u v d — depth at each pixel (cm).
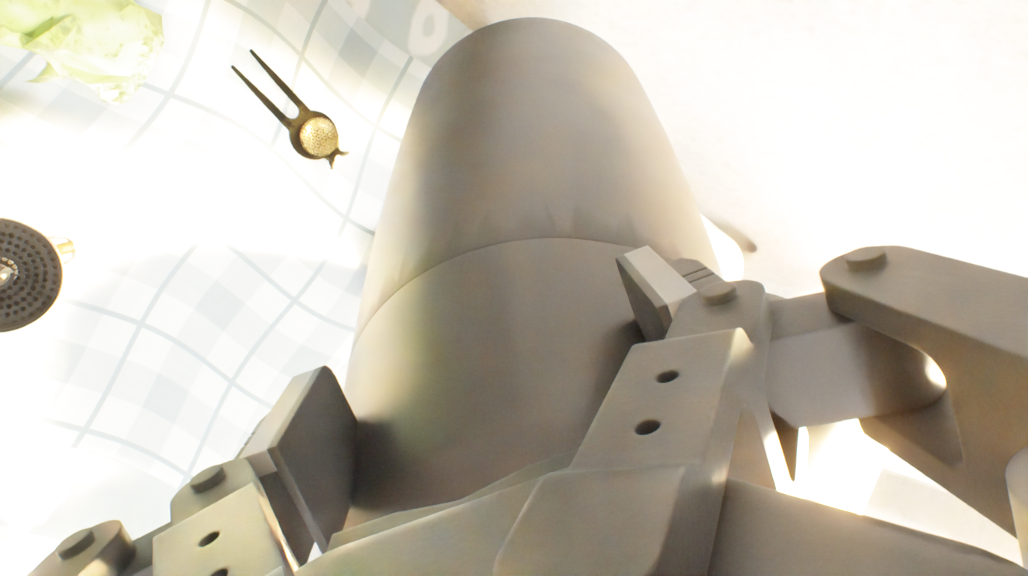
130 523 37.9
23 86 33.9
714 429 5.9
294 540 10.6
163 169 37.5
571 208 17.7
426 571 6.4
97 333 36.5
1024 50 34.4
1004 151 42.3
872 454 53.8
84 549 9.4
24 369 34.9
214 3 38.2
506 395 12.6
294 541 10.6
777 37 42.0
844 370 8.9
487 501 7.2
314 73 41.3
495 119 22.9
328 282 42.8
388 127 44.1
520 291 15.0
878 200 54.6
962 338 6.7
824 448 13.4
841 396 9.0
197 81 38.1
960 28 35.0
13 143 33.9
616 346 13.6
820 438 13.5
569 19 50.3
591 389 12.6
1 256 27.3
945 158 45.6
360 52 42.7
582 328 13.9
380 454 13.1
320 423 12.8
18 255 27.6
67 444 36.0
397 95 44.1
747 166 59.2
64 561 9.3
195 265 38.7
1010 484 5.7
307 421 12.3
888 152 48.0
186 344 38.8
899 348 8.6
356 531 7.7
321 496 11.7
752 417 7.3
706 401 6.3
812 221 63.4
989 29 34.2
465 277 15.9
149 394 38.0
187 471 39.2
